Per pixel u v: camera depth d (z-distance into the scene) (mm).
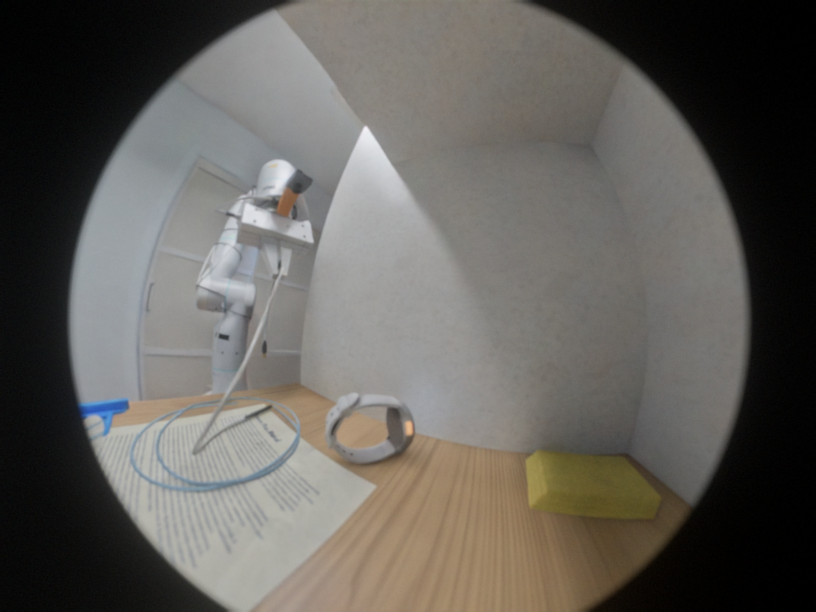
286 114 559
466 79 97
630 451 78
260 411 155
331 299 285
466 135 188
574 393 130
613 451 91
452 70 88
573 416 125
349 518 67
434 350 203
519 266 171
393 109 154
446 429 184
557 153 145
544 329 154
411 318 219
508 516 67
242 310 410
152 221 283
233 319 384
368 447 155
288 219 245
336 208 323
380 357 231
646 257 88
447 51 65
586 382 125
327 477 100
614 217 114
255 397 195
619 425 95
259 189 209
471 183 203
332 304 282
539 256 161
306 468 103
